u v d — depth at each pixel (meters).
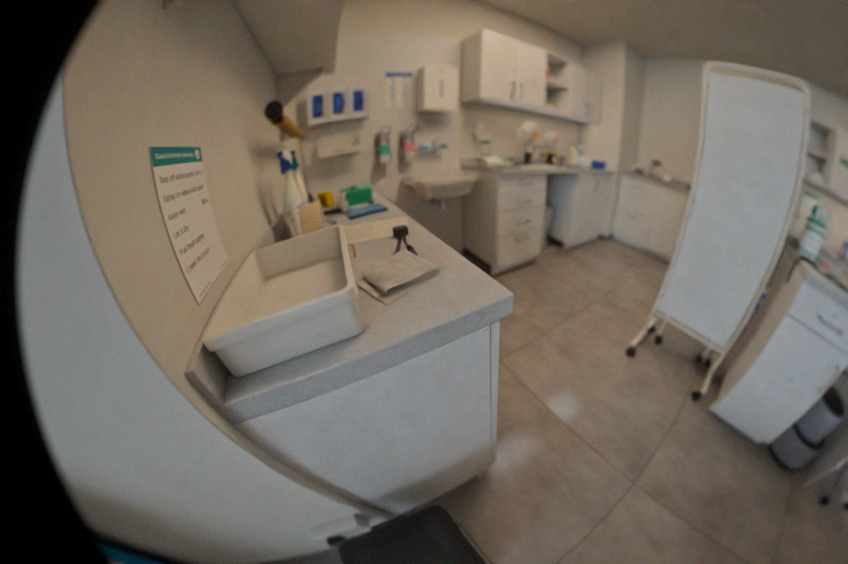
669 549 0.363
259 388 0.167
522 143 1.980
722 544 0.276
